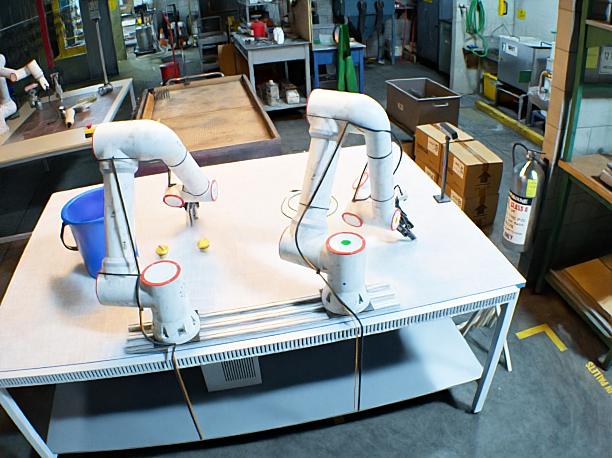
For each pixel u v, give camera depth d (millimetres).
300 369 1980
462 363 1941
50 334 1419
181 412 1803
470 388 2093
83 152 4963
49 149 2804
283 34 5232
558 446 1745
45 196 4087
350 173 2286
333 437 1933
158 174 2409
